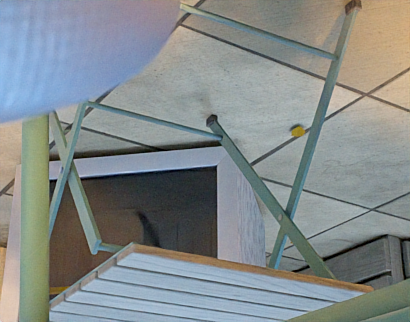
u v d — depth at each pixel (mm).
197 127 1570
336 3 1202
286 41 1157
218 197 1556
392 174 1770
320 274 1104
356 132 1586
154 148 1658
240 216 1570
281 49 1315
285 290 965
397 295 254
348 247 2218
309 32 1271
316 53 1182
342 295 984
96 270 934
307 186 1834
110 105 1491
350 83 1413
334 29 1263
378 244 2110
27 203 559
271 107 1494
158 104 1486
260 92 1444
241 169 1372
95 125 1564
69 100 50
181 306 1037
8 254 1595
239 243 1525
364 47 1309
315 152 1670
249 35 1279
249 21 1244
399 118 1531
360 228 2081
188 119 1540
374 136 1601
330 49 1315
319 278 951
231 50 1319
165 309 1047
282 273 926
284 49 1315
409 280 257
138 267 884
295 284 942
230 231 1520
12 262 1586
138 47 53
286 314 1069
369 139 1614
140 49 53
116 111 1370
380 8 1213
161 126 1567
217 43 1301
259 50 1318
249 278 920
